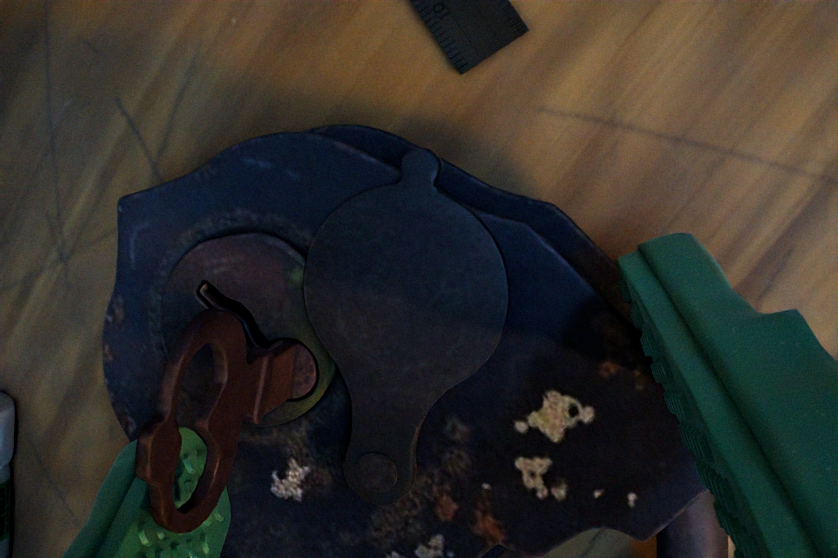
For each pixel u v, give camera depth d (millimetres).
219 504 141
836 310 136
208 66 155
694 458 129
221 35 152
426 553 147
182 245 142
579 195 143
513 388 134
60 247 177
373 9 143
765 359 85
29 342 187
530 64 139
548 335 130
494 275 125
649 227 142
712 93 131
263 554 157
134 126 163
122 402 156
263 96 154
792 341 86
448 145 147
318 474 148
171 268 145
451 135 147
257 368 129
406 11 142
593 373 129
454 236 125
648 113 136
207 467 126
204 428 120
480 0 136
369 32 145
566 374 131
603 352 128
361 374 136
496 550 167
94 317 179
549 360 131
